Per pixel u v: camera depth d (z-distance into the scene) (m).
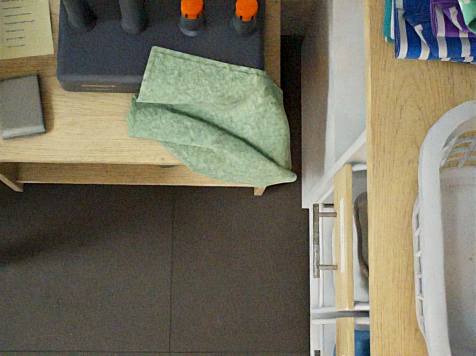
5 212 1.914
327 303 1.823
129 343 1.882
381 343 1.014
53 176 1.848
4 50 1.527
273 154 1.520
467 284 1.030
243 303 1.915
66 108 1.517
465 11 0.961
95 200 1.933
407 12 1.038
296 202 1.963
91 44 1.443
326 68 1.621
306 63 1.922
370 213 1.053
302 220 1.957
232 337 1.900
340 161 1.446
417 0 1.047
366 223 1.464
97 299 1.894
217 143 1.492
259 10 1.475
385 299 1.024
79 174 1.852
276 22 1.572
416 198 1.002
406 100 1.070
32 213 1.918
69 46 1.440
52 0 1.551
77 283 1.898
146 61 1.444
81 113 1.518
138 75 1.439
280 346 1.903
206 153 1.512
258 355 1.897
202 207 1.946
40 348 1.868
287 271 1.934
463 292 1.028
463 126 0.854
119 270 1.909
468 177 1.044
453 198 1.047
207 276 1.920
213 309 1.908
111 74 1.436
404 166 1.054
